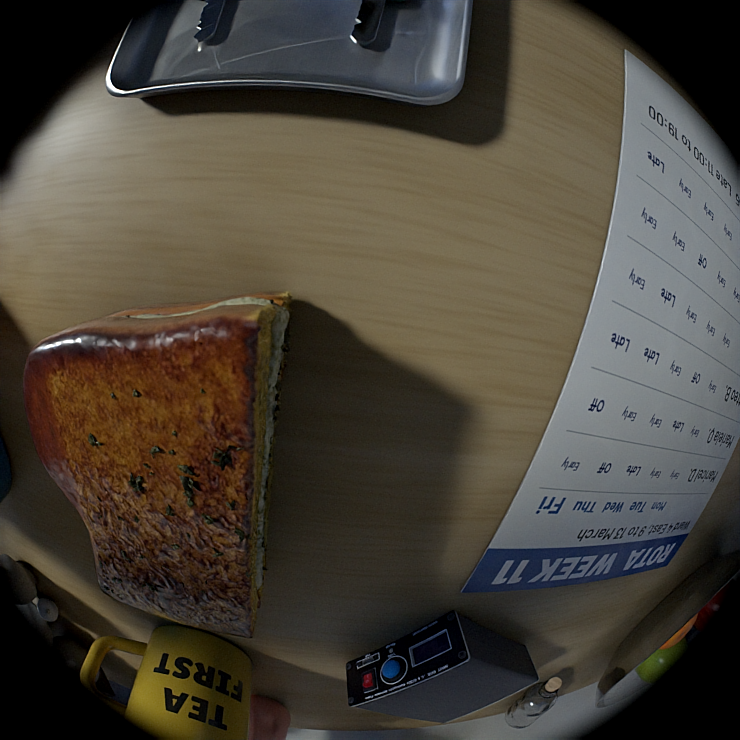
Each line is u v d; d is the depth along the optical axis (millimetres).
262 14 87
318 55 96
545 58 101
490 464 155
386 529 161
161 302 123
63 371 80
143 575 101
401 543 165
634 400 151
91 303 119
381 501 156
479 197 120
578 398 147
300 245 122
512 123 111
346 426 143
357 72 100
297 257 123
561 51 99
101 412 85
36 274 111
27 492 145
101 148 100
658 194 120
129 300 121
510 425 149
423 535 164
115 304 121
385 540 163
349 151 113
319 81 92
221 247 119
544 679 258
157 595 103
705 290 136
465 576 178
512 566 177
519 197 121
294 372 135
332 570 168
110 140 99
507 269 129
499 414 147
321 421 142
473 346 137
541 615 203
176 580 103
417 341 135
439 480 155
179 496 94
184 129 103
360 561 167
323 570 167
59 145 95
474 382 142
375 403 141
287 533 158
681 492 181
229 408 87
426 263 127
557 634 219
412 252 125
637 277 132
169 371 83
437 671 156
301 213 118
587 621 220
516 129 112
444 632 179
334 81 100
